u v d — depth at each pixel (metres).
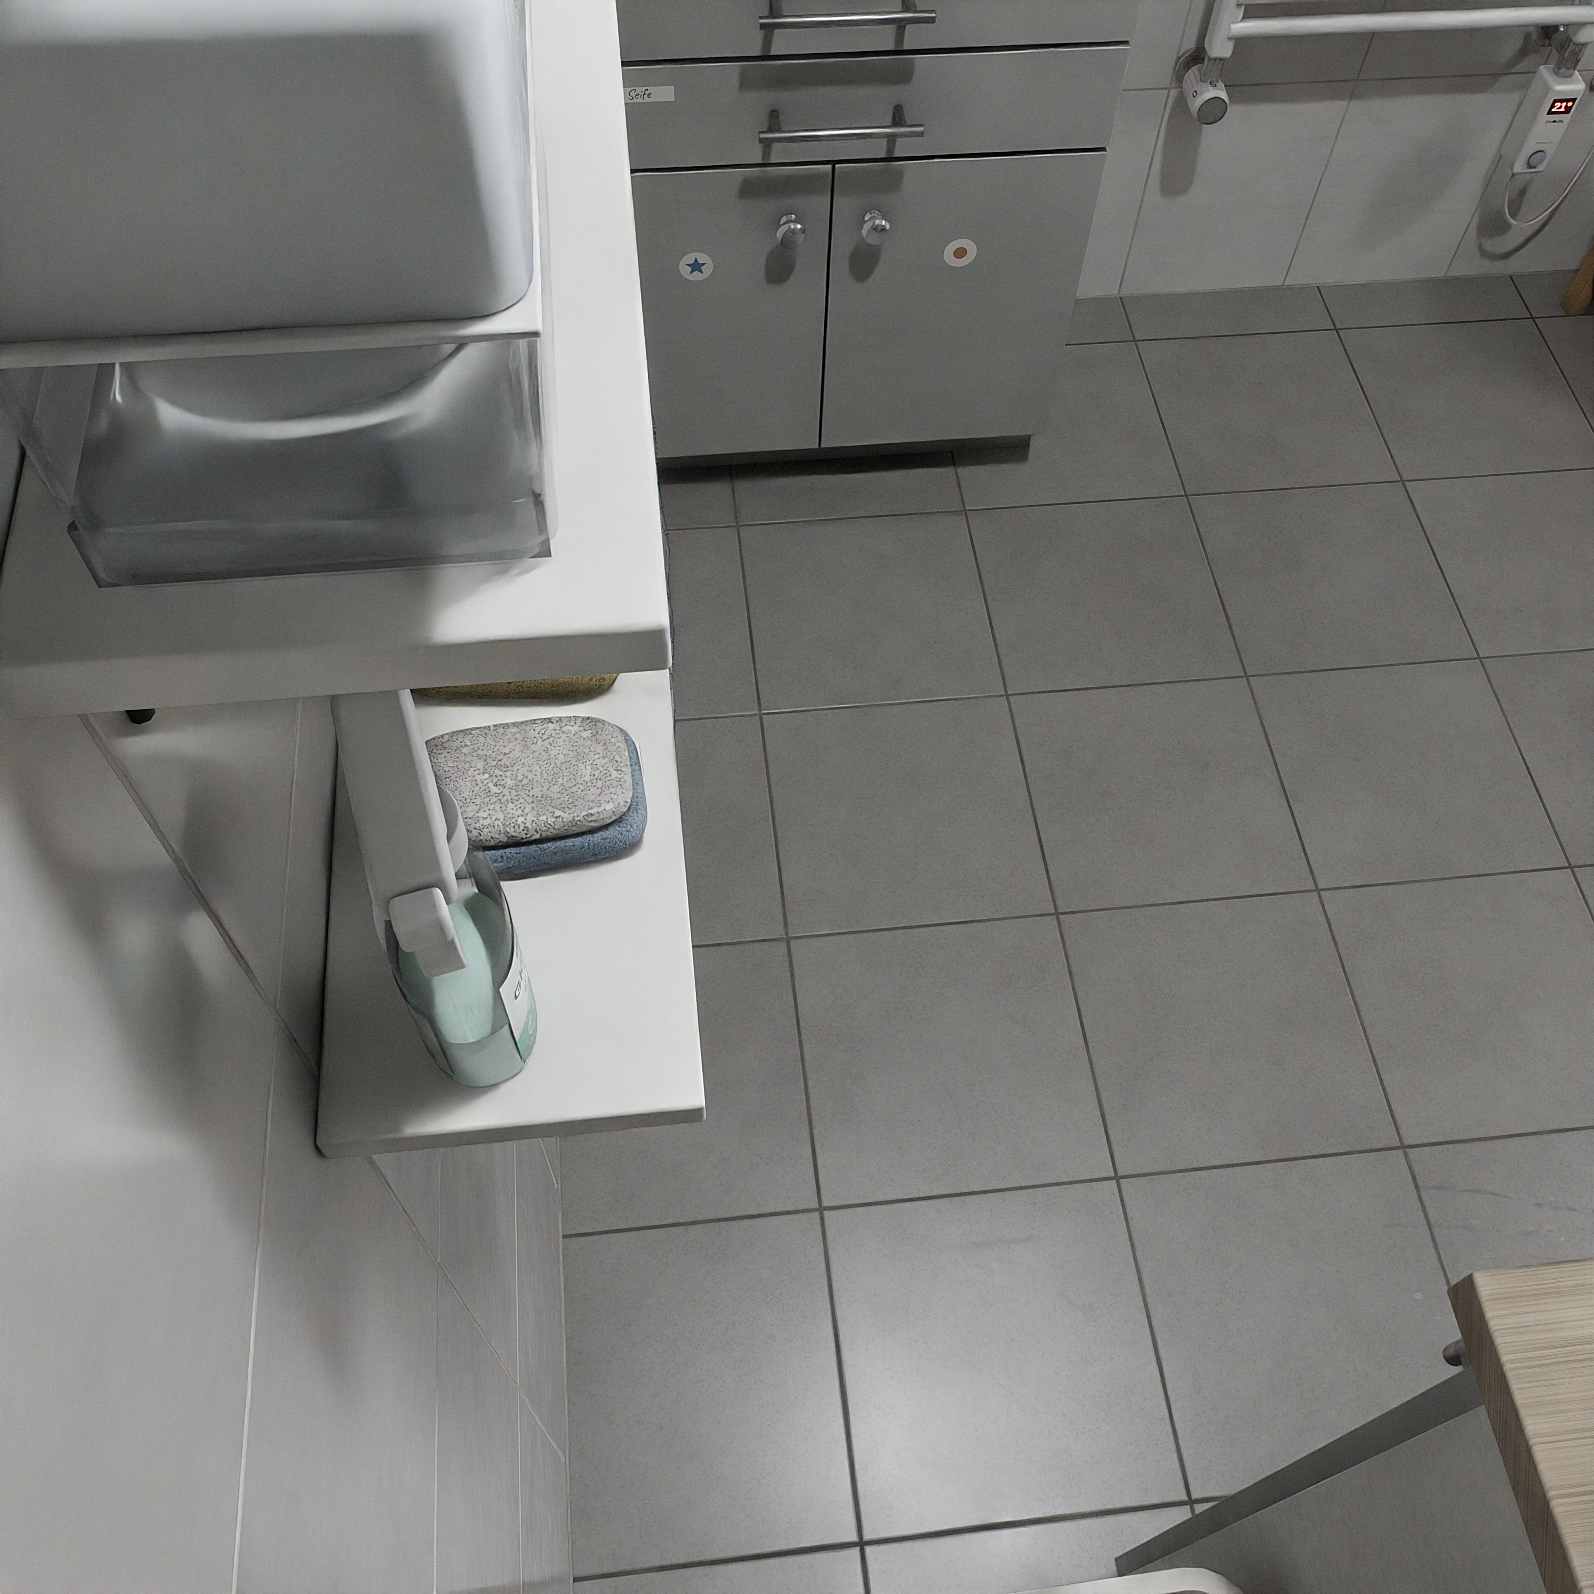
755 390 1.870
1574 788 1.819
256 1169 0.507
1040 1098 1.591
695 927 1.686
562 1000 0.616
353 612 0.340
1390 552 2.010
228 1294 0.467
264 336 0.281
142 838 0.425
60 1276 0.348
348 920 0.633
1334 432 2.126
